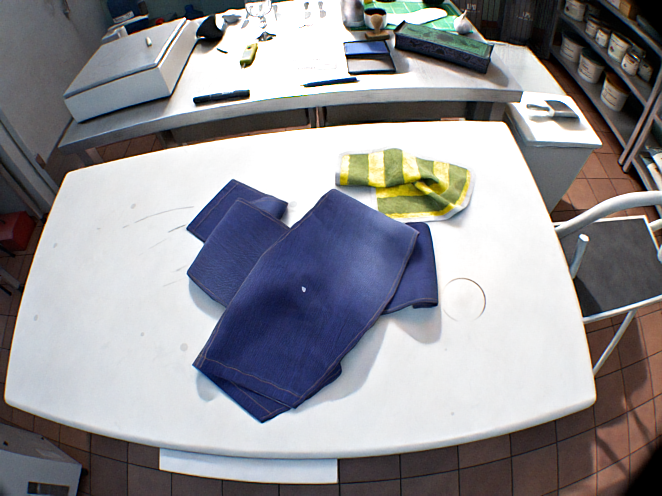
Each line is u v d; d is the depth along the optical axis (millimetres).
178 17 2414
